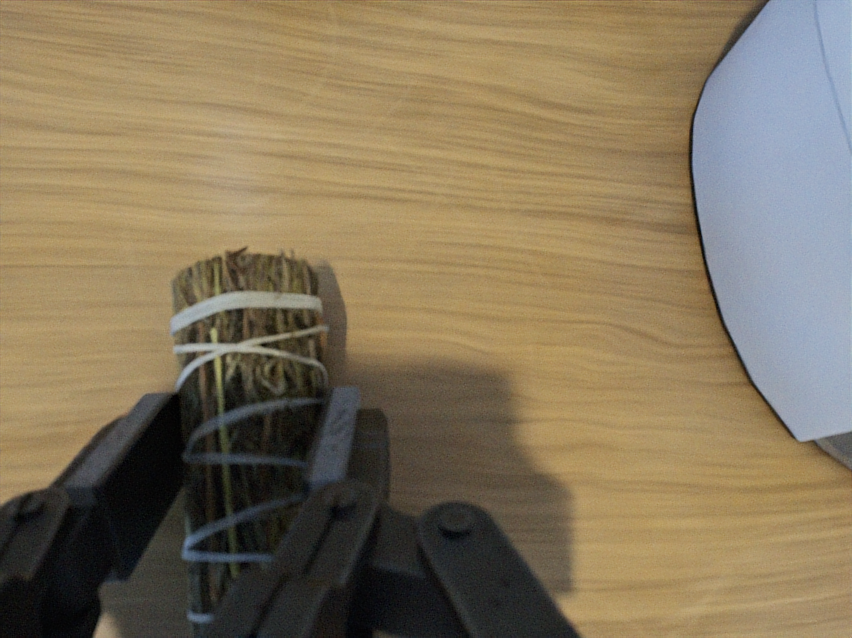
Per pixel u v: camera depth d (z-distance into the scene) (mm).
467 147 195
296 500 121
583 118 205
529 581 77
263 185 181
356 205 182
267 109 191
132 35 195
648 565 155
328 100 195
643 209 194
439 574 79
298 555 83
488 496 156
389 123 195
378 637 97
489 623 72
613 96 210
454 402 164
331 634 73
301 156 186
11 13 193
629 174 199
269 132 188
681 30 226
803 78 148
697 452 167
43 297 161
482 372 168
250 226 176
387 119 195
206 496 121
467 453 160
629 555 155
